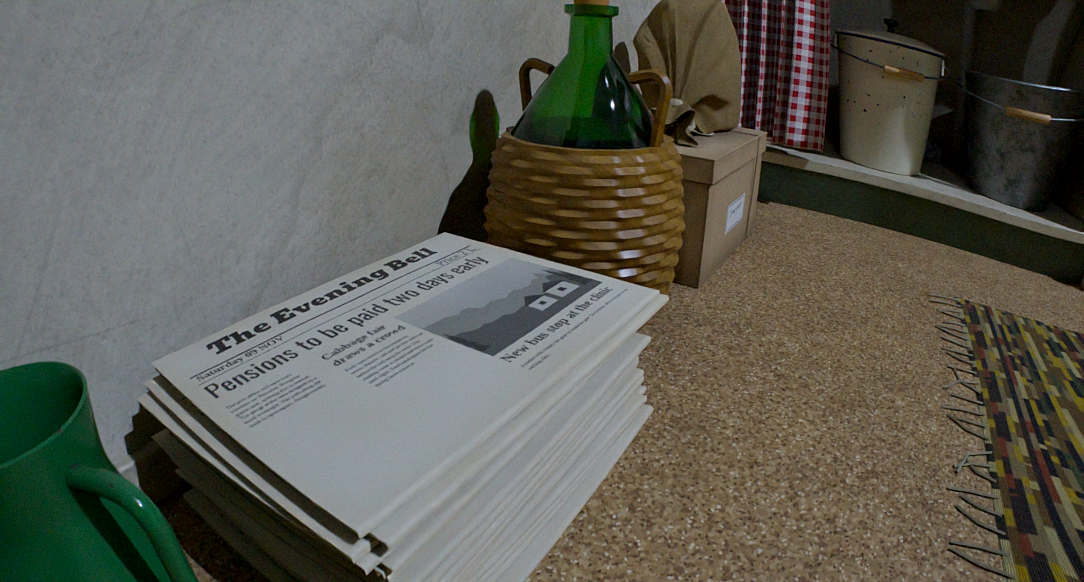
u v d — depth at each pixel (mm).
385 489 259
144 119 327
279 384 330
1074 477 384
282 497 262
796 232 955
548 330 395
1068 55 1008
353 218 522
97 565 210
